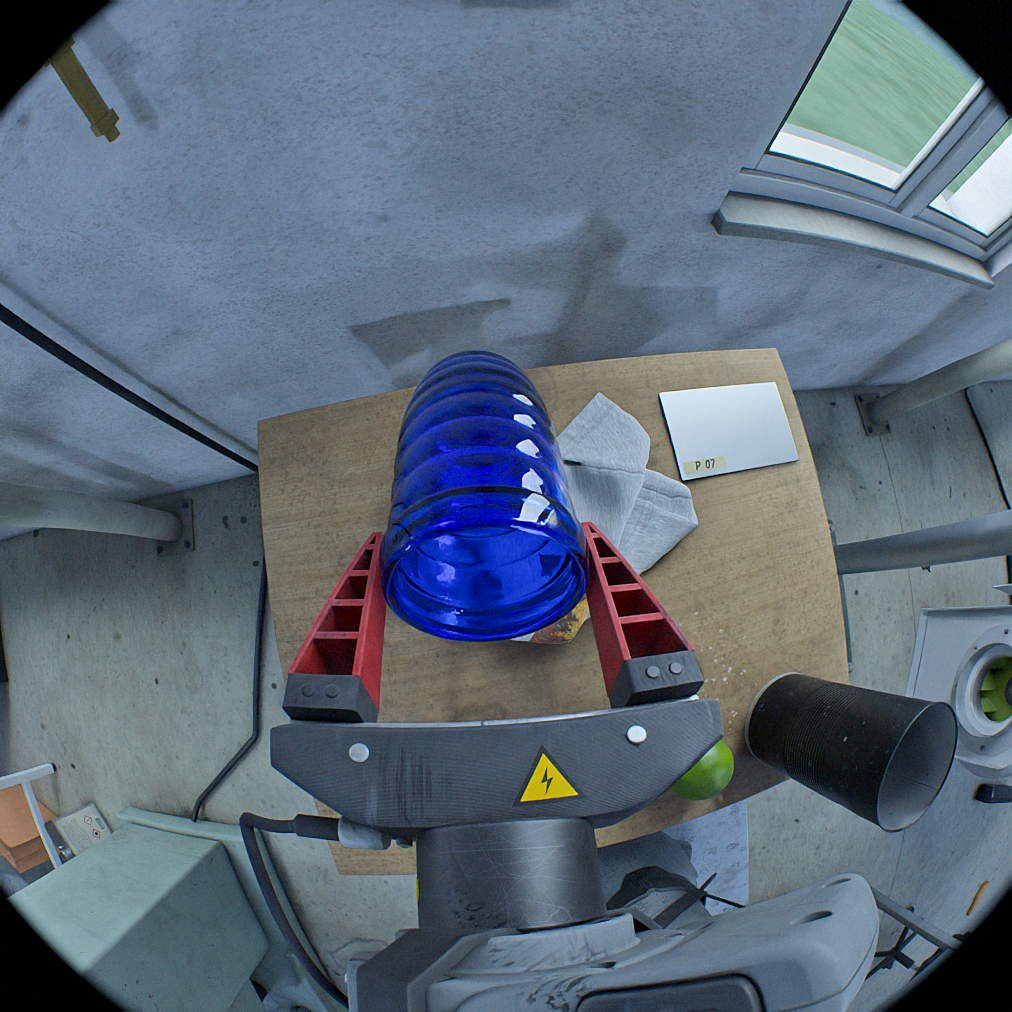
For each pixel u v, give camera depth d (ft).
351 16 0.637
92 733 3.386
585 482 1.320
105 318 1.419
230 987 1.792
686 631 1.305
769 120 1.217
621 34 0.790
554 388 1.431
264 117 0.884
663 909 1.048
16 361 1.304
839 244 1.697
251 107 0.829
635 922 0.313
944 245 1.781
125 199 0.922
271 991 2.557
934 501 4.188
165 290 1.446
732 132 1.163
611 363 1.454
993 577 4.027
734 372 1.468
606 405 1.418
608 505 1.298
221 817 3.349
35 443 2.080
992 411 4.550
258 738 3.556
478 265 1.896
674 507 1.352
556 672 1.276
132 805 3.255
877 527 4.096
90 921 1.172
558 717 0.435
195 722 3.539
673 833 1.607
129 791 3.291
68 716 3.388
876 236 1.697
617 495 1.286
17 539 3.745
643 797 0.335
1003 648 2.513
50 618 3.603
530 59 0.887
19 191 0.585
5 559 3.678
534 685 1.268
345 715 0.414
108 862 2.036
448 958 0.186
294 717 0.419
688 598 1.324
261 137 0.954
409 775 0.350
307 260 1.601
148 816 3.090
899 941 2.582
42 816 2.797
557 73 0.946
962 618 3.283
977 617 3.042
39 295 1.060
